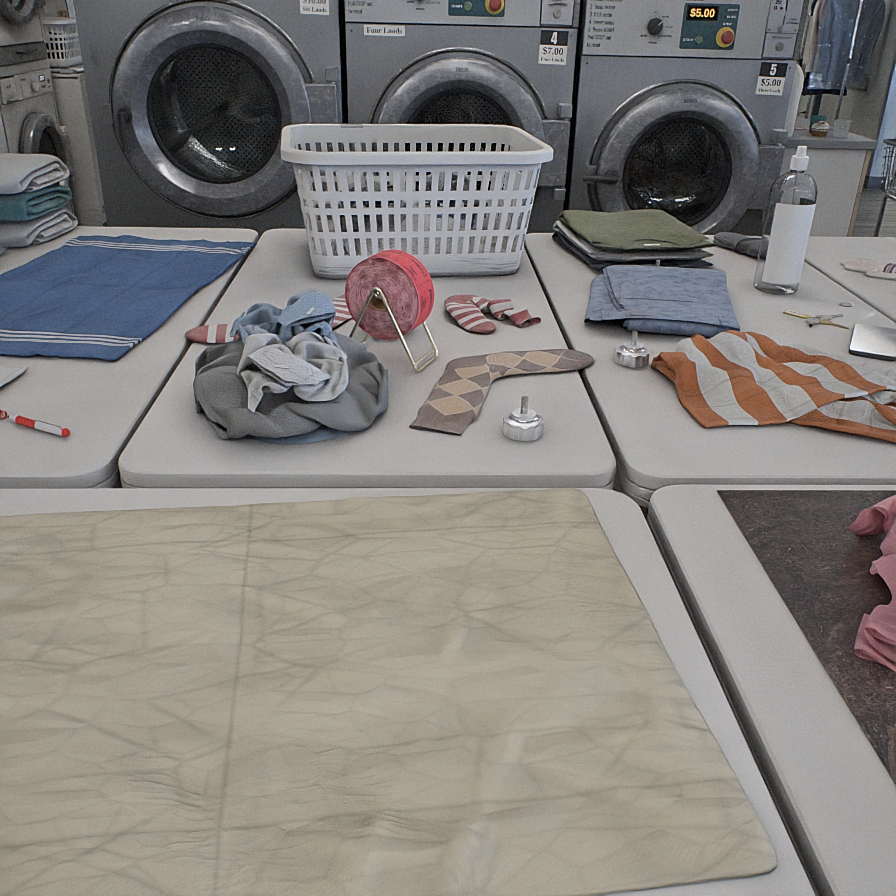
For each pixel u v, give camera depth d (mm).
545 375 1323
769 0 2816
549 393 1262
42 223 1933
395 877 557
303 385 1071
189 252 1855
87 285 1642
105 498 974
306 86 2835
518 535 910
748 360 1297
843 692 722
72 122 5031
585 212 2042
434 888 552
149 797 606
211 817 594
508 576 849
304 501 978
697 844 582
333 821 595
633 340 1361
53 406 1184
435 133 1955
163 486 1039
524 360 1341
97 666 722
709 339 1350
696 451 1110
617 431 1157
